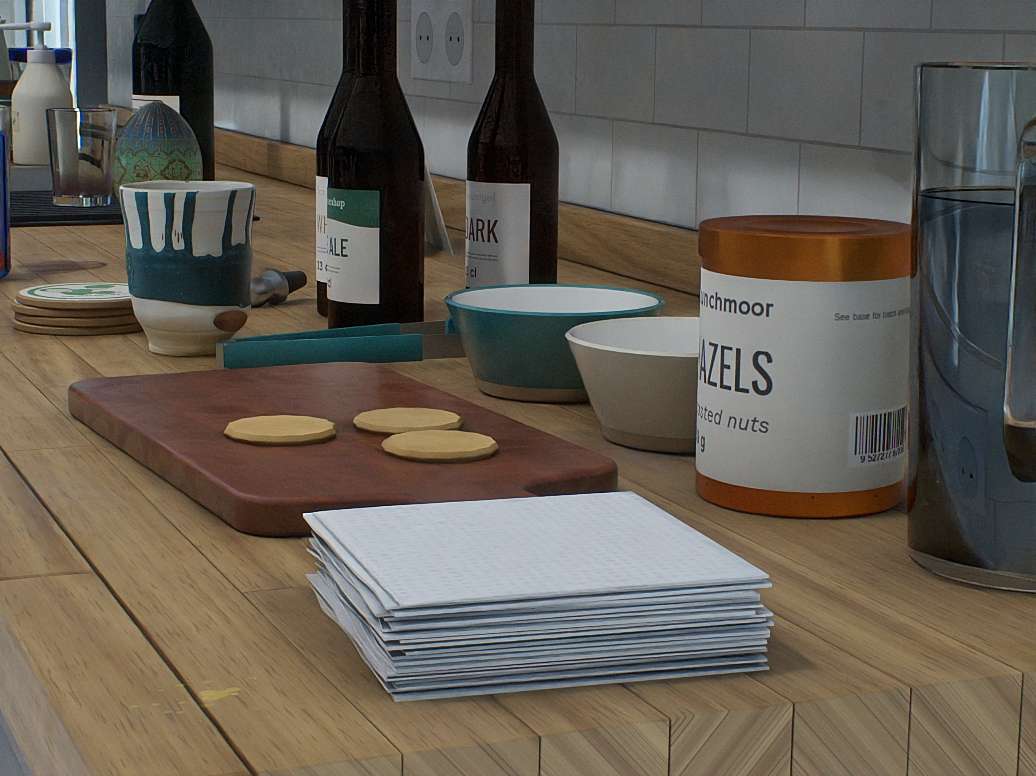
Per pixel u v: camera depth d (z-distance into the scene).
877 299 0.831
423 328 1.243
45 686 0.623
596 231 1.668
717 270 0.847
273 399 1.001
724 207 1.496
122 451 0.954
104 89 3.598
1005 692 0.644
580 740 0.588
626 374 0.949
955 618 0.703
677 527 0.702
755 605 0.641
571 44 1.731
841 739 0.623
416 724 0.591
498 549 0.670
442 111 2.026
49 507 0.845
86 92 3.752
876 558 0.781
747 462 0.844
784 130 1.410
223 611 0.700
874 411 0.839
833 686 0.629
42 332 1.295
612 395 0.963
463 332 1.095
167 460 0.884
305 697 0.613
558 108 1.764
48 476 0.900
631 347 1.038
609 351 0.949
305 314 1.399
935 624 0.696
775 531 0.820
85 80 3.754
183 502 0.856
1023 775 0.652
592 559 0.659
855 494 0.842
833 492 0.839
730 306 0.841
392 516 0.712
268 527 0.798
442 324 1.248
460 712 0.601
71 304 1.286
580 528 0.699
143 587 0.728
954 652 0.665
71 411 1.029
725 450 0.852
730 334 0.843
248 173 2.638
